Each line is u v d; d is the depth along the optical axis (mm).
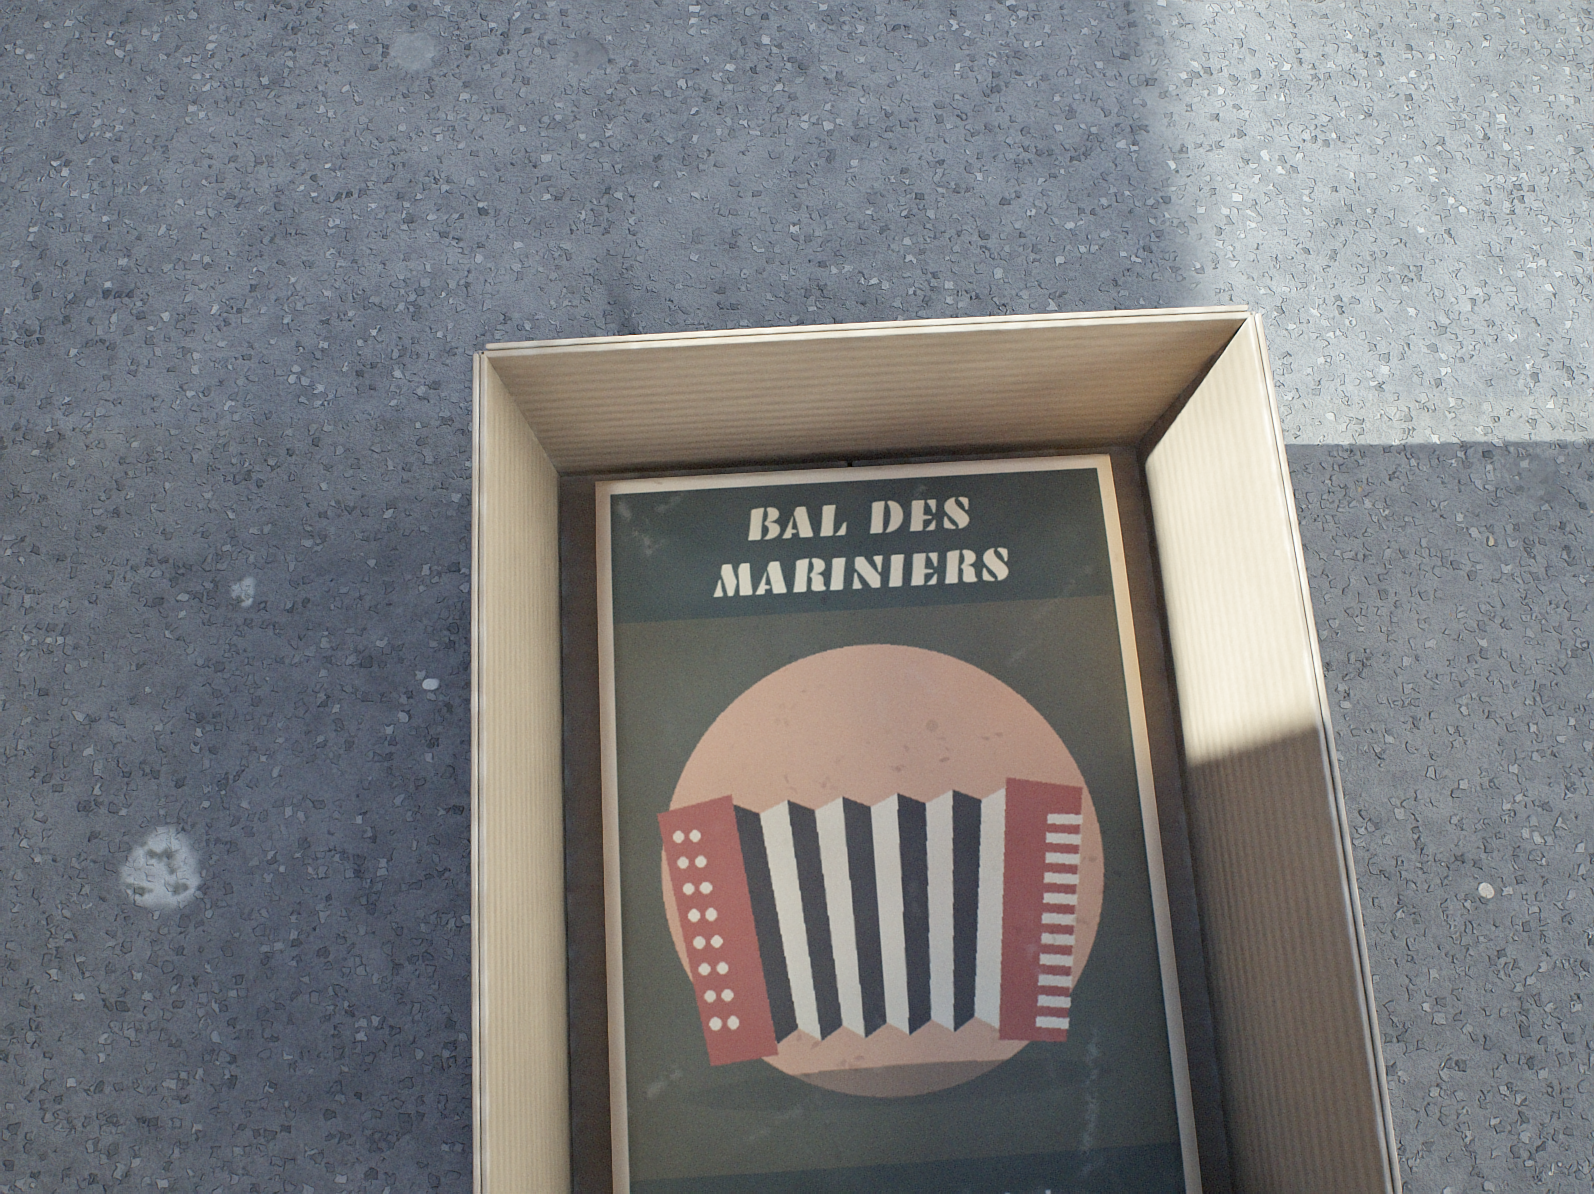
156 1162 457
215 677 504
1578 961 478
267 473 526
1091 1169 435
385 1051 468
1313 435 533
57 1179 455
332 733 498
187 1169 456
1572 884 486
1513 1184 457
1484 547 521
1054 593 488
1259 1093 421
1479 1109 464
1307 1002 378
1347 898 350
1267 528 391
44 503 522
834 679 479
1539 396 539
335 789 493
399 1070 466
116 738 497
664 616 484
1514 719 502
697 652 481
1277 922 399
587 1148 455
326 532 519
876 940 454
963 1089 441
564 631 504
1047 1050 445
